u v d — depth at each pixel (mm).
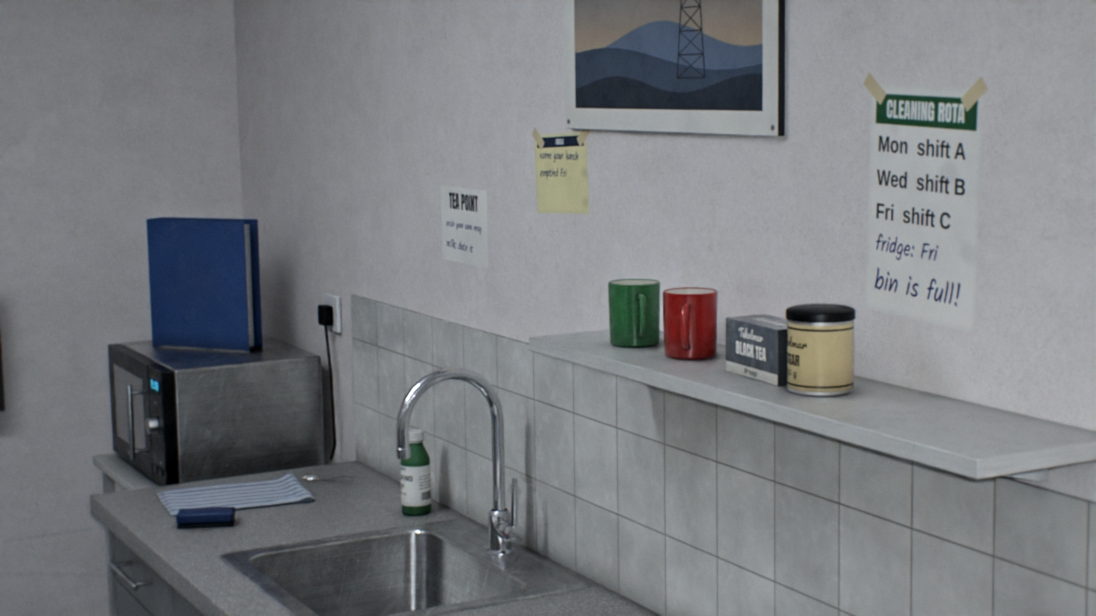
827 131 2307
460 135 3333
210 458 3928
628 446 2827
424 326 3535
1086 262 1913
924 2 2116
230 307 4096
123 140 4407
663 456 2731
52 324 4373
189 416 3894
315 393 4034
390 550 3298
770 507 2477
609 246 2851
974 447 1841
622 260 2817
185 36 4454
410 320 3598
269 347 4169
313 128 4050
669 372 2334
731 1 2461
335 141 3930
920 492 2179
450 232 3403
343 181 3905
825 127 2310
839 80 2276
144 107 4423
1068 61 1913
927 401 2101
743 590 2557
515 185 3140
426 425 3566
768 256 2450
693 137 2599
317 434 4048
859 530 2297
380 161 3701
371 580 3281
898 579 2232
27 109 4285
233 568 3084
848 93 2261
